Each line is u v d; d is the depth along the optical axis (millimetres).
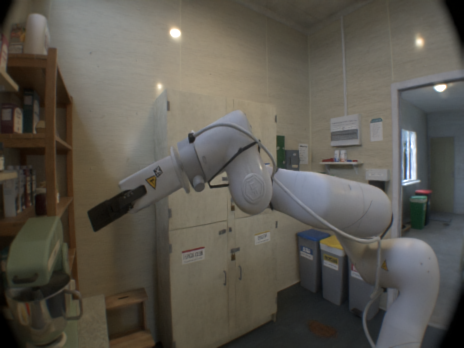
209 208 1949
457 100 5106
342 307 2572
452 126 6225
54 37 1653
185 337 1834
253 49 2763
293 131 3162
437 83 1969
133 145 2024
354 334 2115
